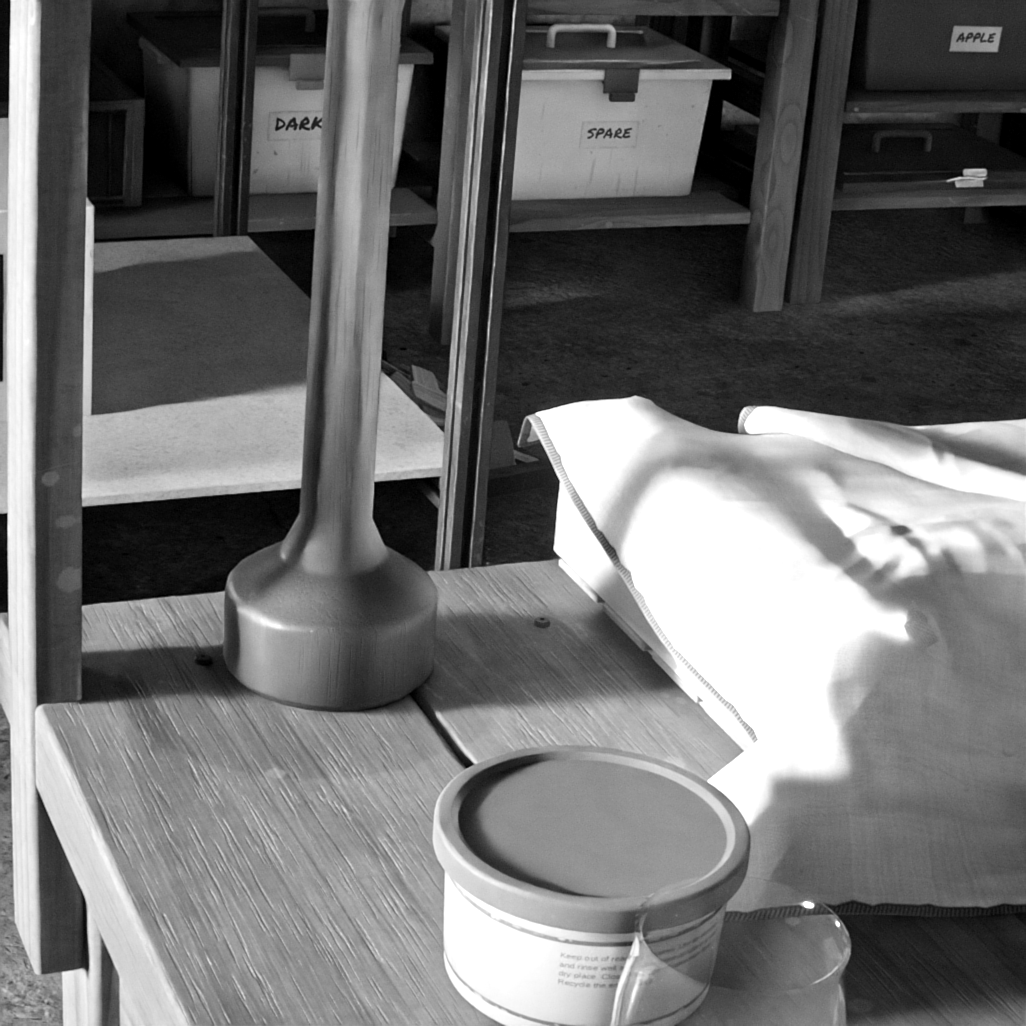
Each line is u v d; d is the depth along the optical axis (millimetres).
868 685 759
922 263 4163
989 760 793
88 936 871
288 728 827
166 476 2364
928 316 3867
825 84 3724
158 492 2331
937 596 805
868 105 3767
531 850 668
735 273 4001
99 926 755
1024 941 734
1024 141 4415
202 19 3579
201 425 2504
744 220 3779
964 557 831
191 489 2345
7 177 2492
